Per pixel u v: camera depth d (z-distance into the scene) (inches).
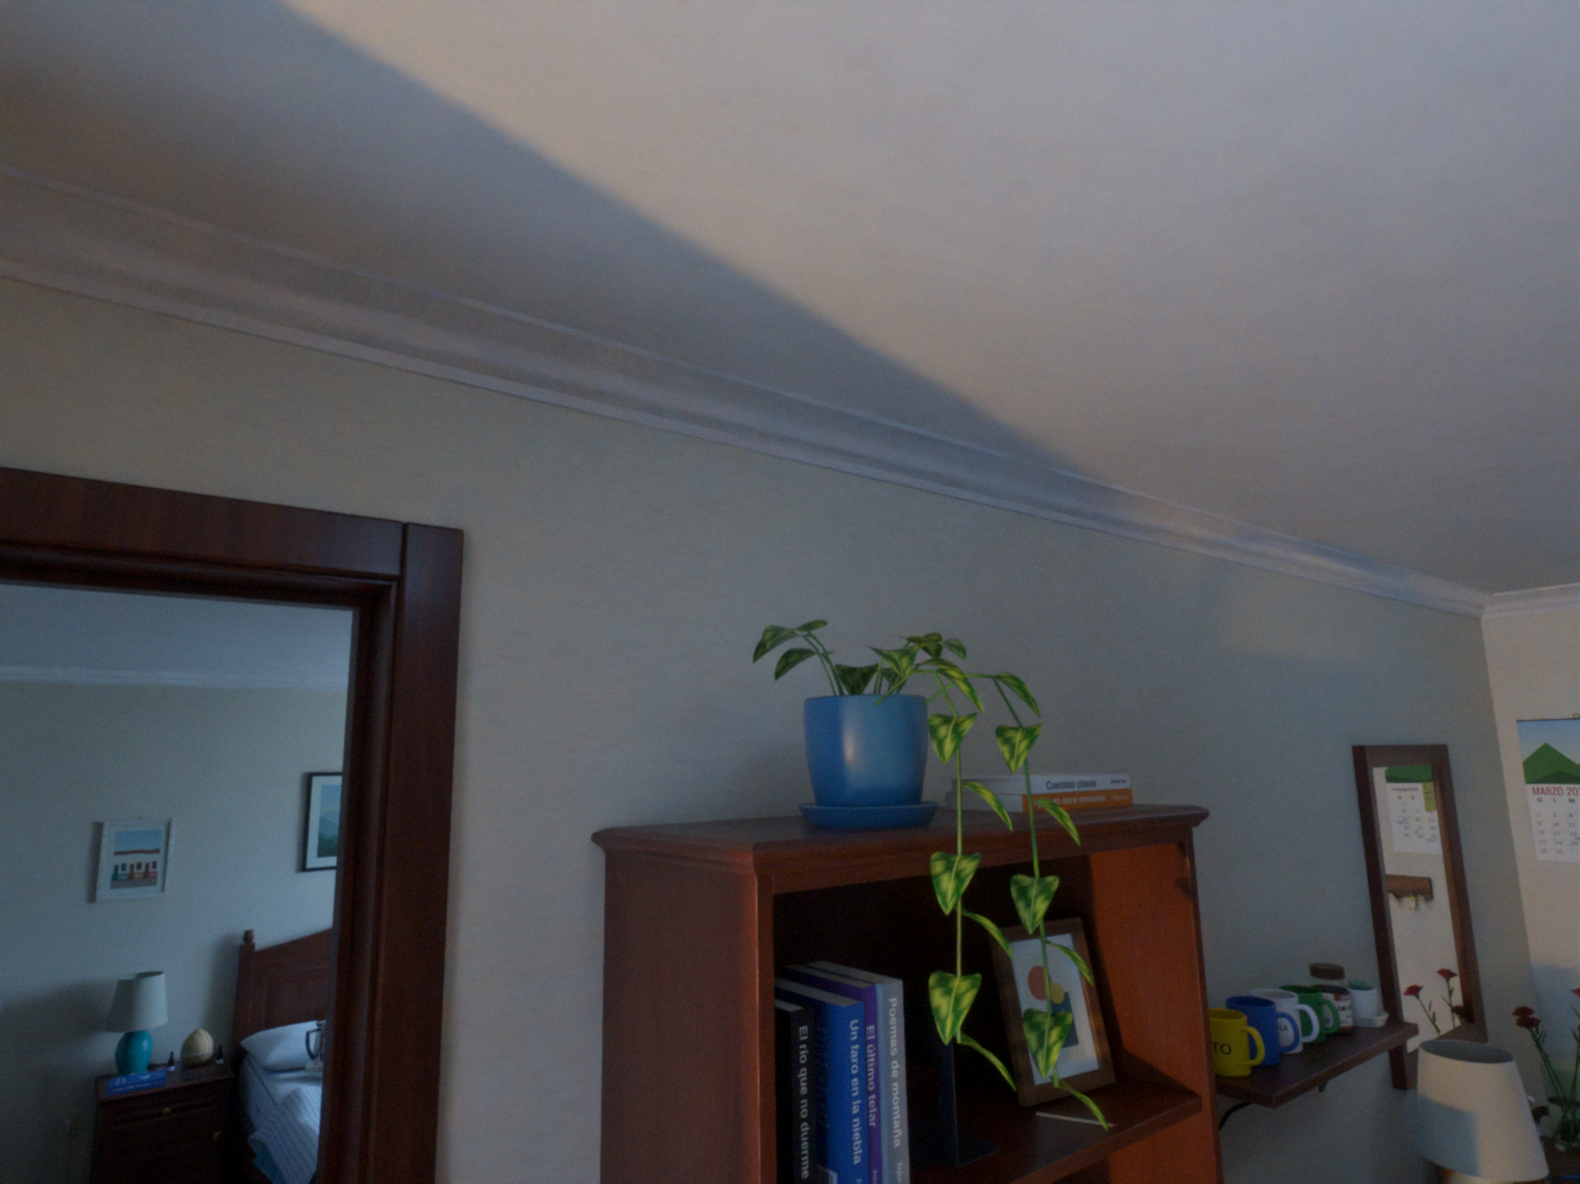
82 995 162.52
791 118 27.59
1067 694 62.60
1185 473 63.39
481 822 37.40
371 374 37.33
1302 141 29.07
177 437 32.85
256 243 33.26
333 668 176.58
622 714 41.97
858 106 27.14
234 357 34.35
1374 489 68.15
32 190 29.74
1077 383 47.68
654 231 33.33
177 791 175.29
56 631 124.30
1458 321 41.54
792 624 48.82
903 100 26.93
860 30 24.31
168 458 32.59
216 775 179.49
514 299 38.01
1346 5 23.79
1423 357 45.30
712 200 31.55
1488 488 68.45
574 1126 37.91
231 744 181.77
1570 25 24.59
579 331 40.83
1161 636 70.96
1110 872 51.60
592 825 40.30
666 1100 34.77
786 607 48.74
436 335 38.22
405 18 23.64
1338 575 91.39
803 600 49.53
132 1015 158.90
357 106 26.75
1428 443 58.09
